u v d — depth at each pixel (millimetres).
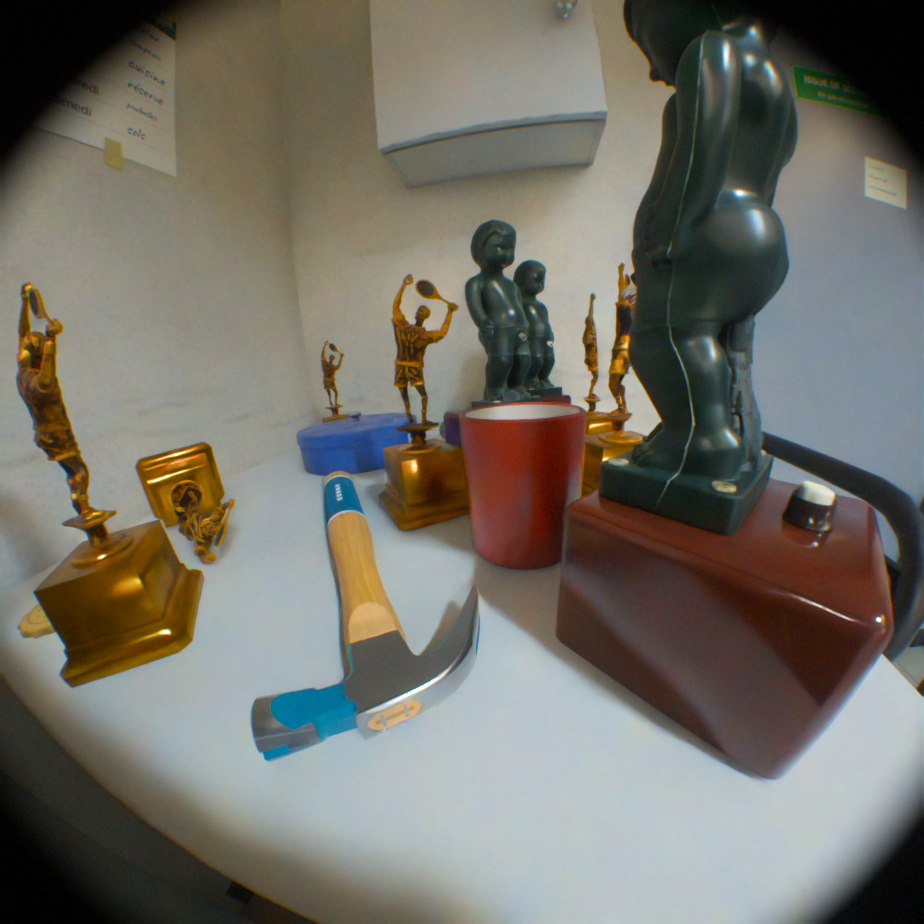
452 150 421
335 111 486
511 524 188
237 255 478
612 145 439
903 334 504
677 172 64
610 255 519
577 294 559
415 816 80
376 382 700
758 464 100
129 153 255
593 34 275
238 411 523
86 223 237
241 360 521
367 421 480
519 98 337
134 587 133
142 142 265
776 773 67
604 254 521
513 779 90
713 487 87
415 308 626
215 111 353
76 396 268
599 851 66
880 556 64
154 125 271
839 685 52
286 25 404
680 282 83
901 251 435
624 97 397
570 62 301
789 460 254
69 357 254
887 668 87
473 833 75
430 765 96
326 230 592
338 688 109
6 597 175
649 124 408
